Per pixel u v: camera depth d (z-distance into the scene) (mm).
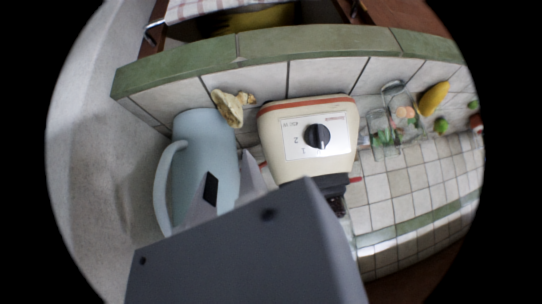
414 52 218
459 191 695
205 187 166
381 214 714
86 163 180
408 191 726
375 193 737
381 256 669
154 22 252
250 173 138
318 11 425
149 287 87
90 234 162
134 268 106
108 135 228
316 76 271
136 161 291
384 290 526
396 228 692
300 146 298
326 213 82
